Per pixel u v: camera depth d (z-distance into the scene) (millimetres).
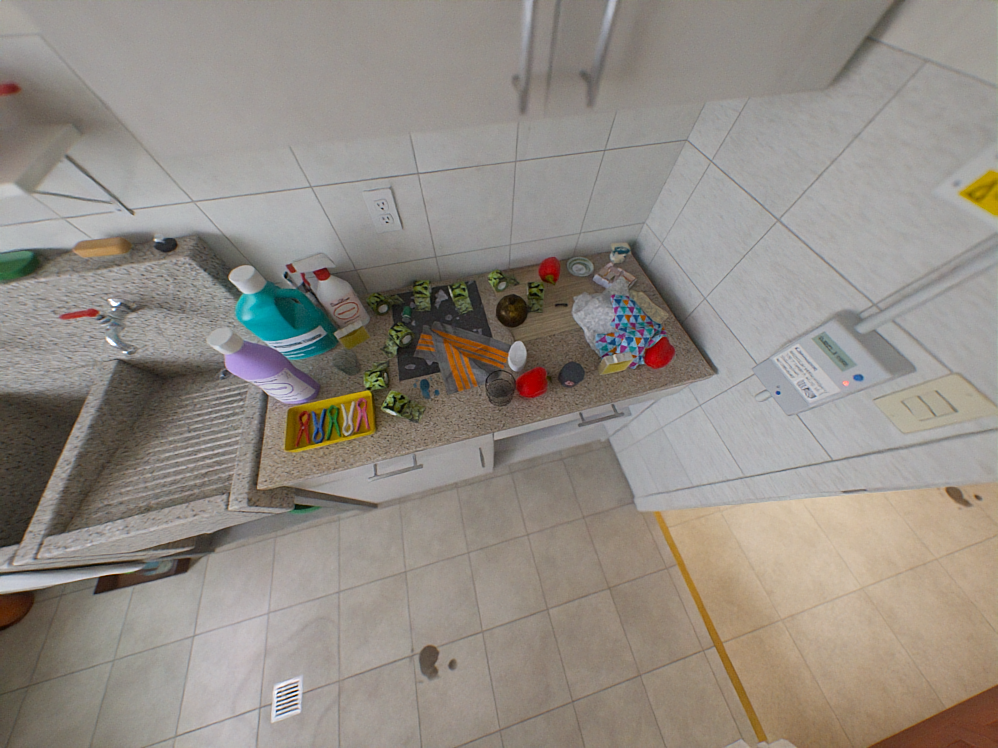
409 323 921
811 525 1462
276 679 1171
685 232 873
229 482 719
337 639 1232
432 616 1272
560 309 954
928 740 1044
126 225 648
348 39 307
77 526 669
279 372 661
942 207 432
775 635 1256
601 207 924
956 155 412
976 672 1208
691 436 1030
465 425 764
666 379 838
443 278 1011
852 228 529
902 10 429
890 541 1433
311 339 800
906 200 463
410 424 764
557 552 1392
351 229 783
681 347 892
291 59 309
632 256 1085
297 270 687
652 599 1310
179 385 955
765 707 1151
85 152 536
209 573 1335
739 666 1207
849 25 412
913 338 487
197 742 1087
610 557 1385
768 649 1234
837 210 543
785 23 391
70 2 251
